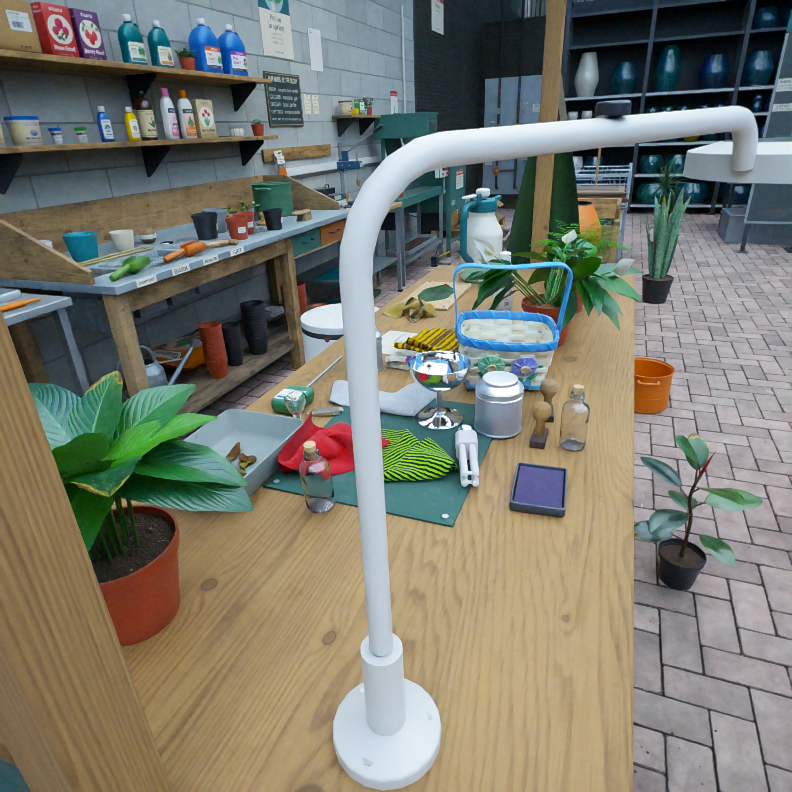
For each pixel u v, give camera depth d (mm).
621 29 8430
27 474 244
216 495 513
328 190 5073
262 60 3963
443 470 778
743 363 3391
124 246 2783
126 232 2759
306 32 4432
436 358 956
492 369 990
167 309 3408
